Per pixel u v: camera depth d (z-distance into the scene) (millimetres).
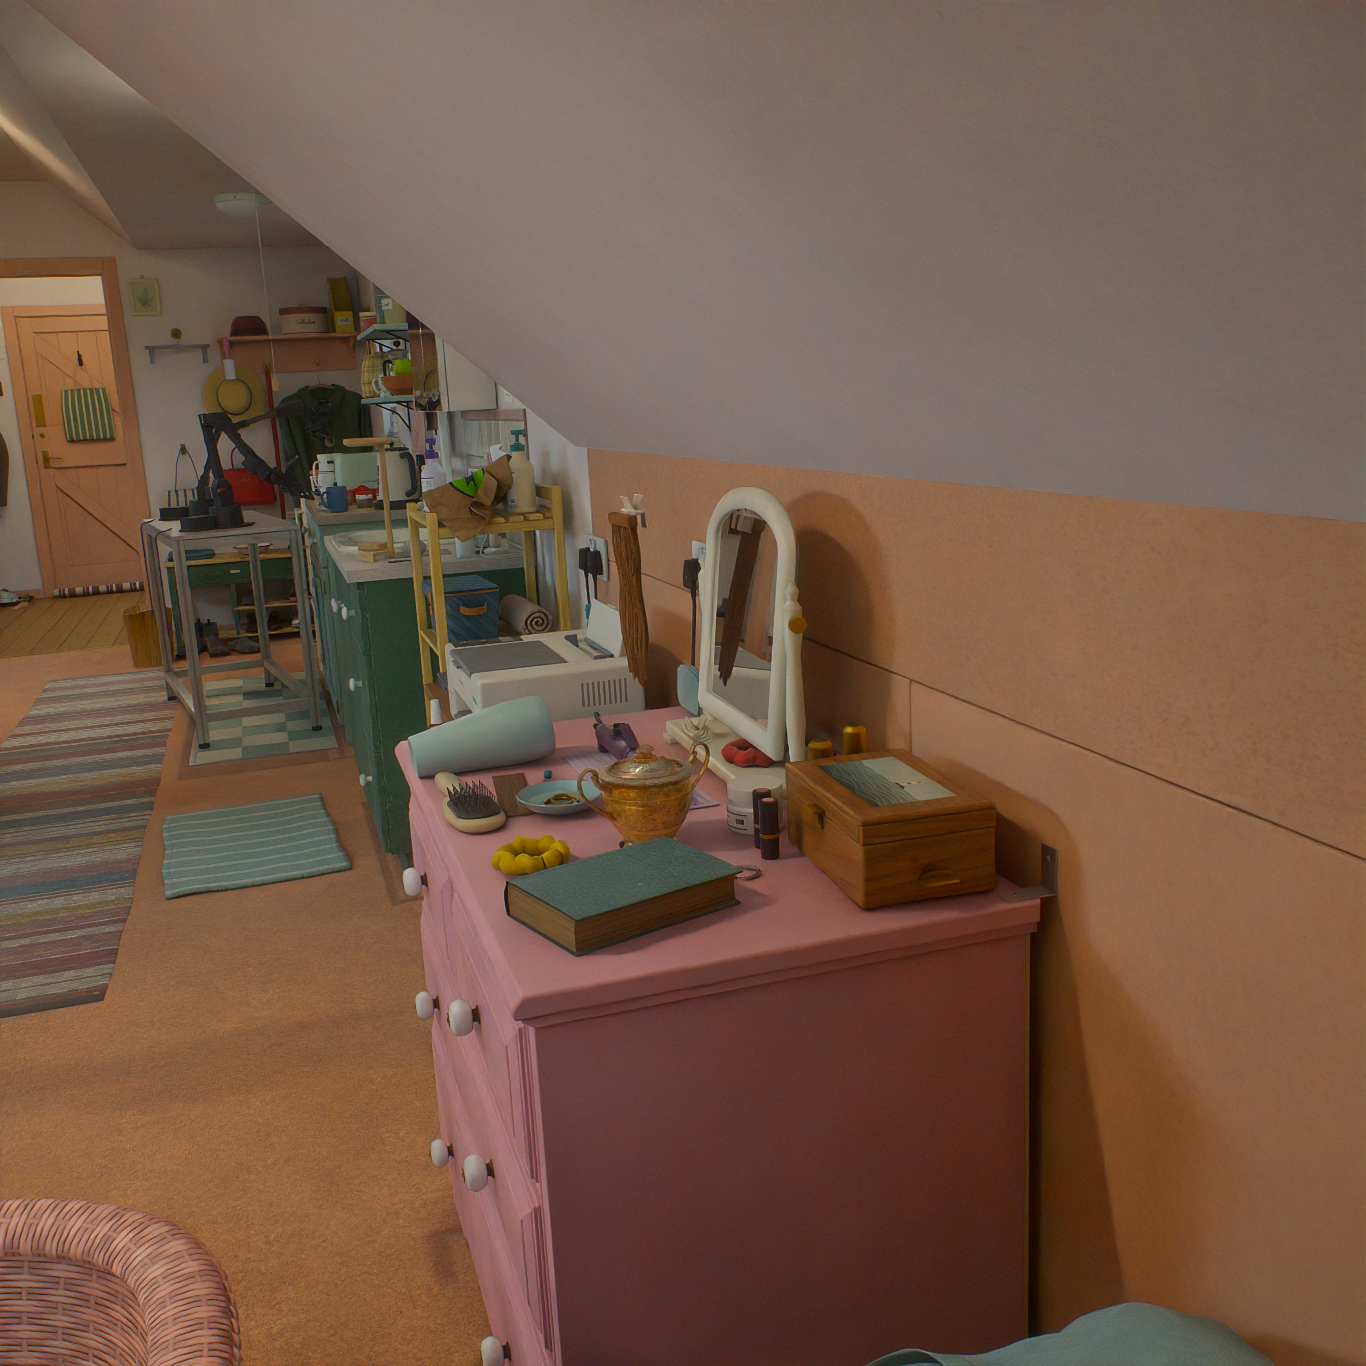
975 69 713
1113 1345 975
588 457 2881
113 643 7833
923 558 1473
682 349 1627
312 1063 2653
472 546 3545
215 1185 2250
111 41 2284
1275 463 888
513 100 1229
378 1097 2509
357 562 3571
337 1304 1934
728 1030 1218
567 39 1027
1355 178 598
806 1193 1278
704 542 2193
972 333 1022
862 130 852
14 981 3110
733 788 1506
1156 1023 1160
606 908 1214
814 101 860
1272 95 586
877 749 1644
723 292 1327
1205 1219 1125
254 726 5540
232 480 7579
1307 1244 1010
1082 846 1238
